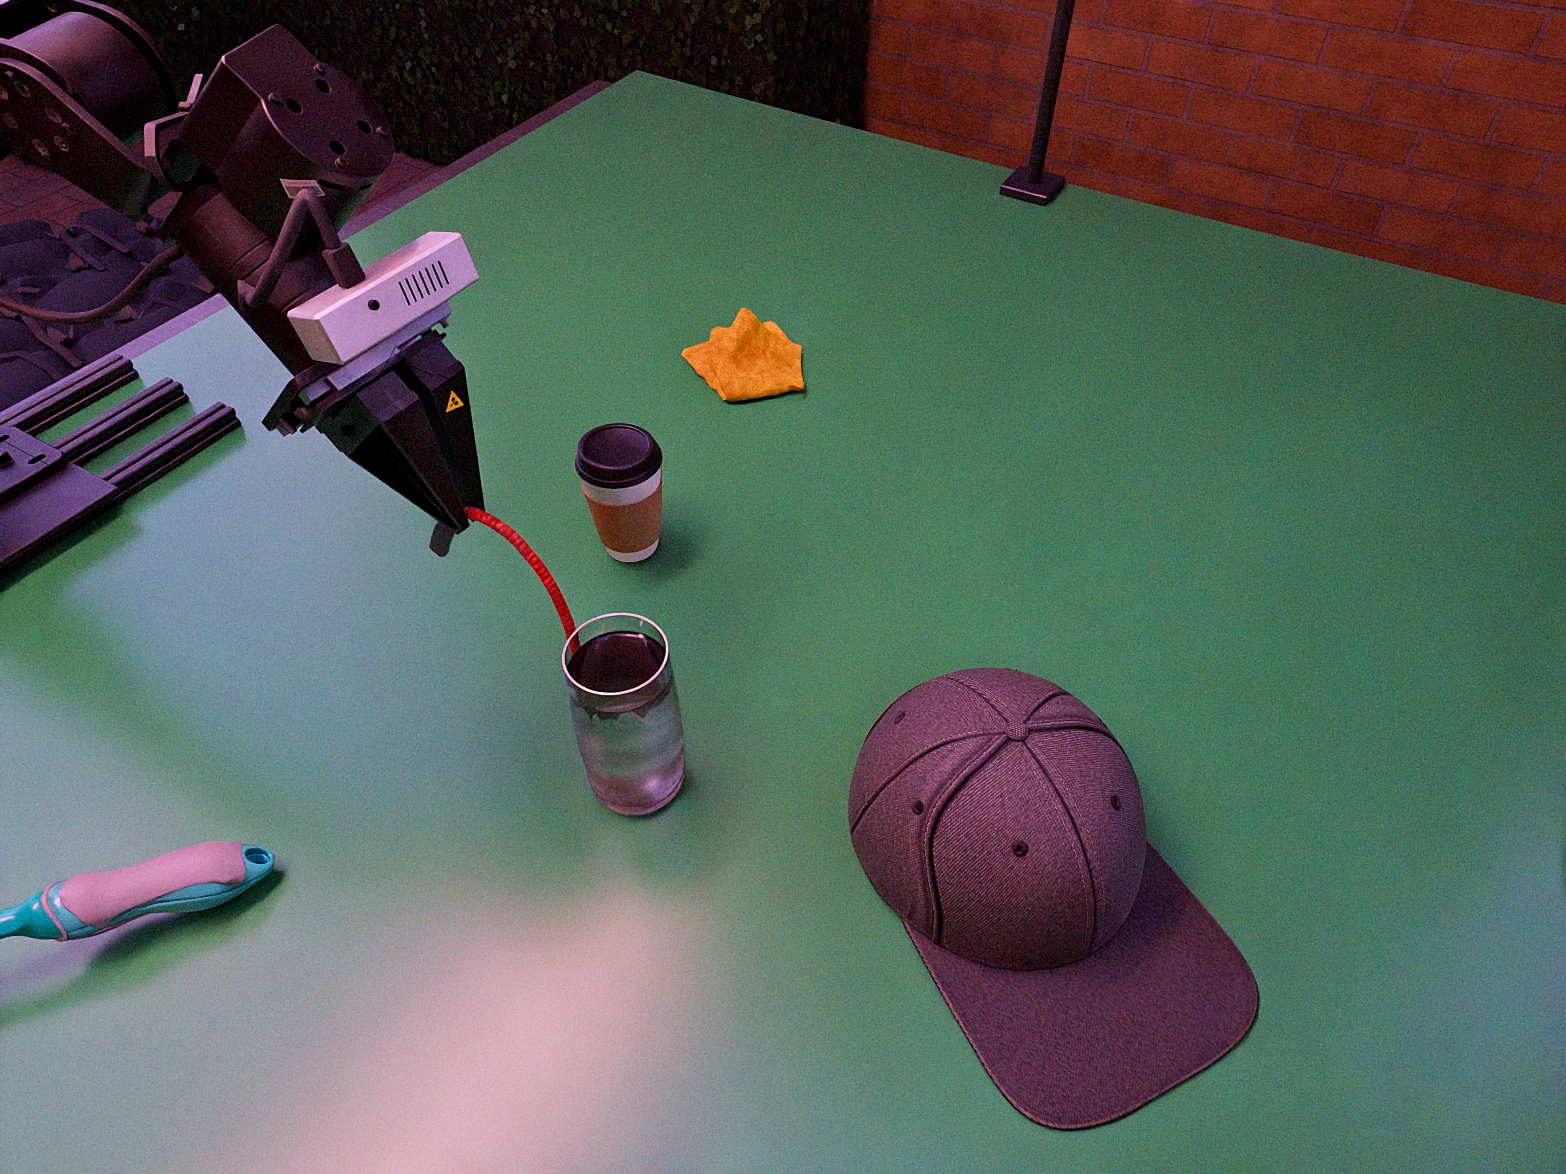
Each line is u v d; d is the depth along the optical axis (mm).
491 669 792
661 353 1066
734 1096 590
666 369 1048
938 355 1064
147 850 692
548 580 615
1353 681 786
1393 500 919
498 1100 589
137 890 627
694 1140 575
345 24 2806
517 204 1269
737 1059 603
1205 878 679
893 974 636
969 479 938
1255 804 716
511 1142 575
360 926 657
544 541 884
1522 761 740
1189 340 1081
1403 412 1001
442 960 642
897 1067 600
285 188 492
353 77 2902
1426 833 702
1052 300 1132
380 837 698
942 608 834
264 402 1009
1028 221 1244
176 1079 598
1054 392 1023
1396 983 635
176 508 910
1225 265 1177
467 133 2816
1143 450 964
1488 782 729
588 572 860
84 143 502
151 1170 568
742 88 2291
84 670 792
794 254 1195
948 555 874
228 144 493
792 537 888
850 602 838
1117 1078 592
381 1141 575
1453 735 754
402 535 888
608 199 1279
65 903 612
